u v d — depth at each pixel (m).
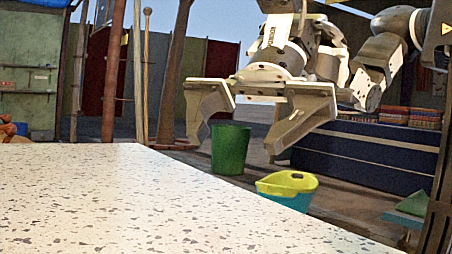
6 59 4.818
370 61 0.600
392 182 3.351
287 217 0.527
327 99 0.311
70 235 0.390
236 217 0.515
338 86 0.464
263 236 0.445
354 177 3.752
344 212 2.732
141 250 0.374
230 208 0.557
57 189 0.569
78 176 0.672
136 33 2.412
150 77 11.197
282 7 0.374
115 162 0.839
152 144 5.313
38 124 5.223
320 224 0.501
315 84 0.316
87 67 10.137
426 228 0.582
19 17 4.811
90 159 0.847
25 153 0.838
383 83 0.602
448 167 0.557
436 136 2.980
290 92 0.323
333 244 0.425
